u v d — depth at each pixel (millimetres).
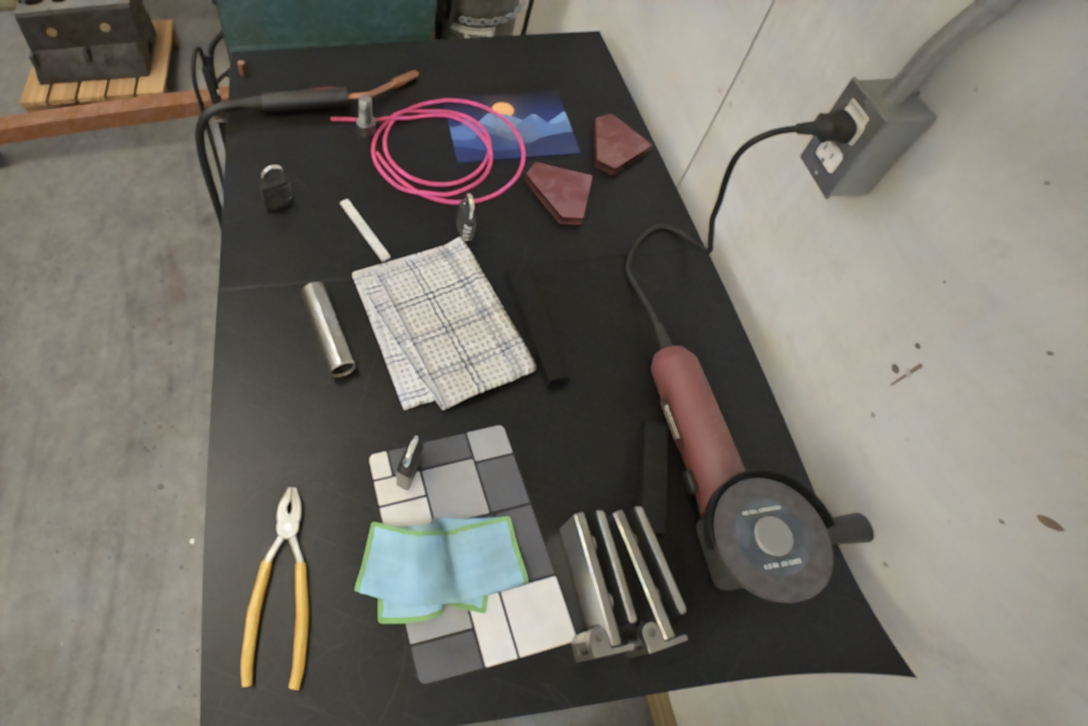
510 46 1151
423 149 1000
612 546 611
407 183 959
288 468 711
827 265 712
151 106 2055
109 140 2209
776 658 603
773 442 731
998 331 526
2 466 1555
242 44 1299
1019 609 559
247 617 616
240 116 1038
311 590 641
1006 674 584
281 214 921
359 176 966
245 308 830
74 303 1830
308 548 664
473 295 830
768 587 557
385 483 702
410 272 852
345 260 875
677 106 1013
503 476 708
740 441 733
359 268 868
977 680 605
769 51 778
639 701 1283
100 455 1578
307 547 664
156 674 1305
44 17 2069
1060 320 493
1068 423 501
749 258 861
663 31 1033
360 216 921
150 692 1285
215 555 658
